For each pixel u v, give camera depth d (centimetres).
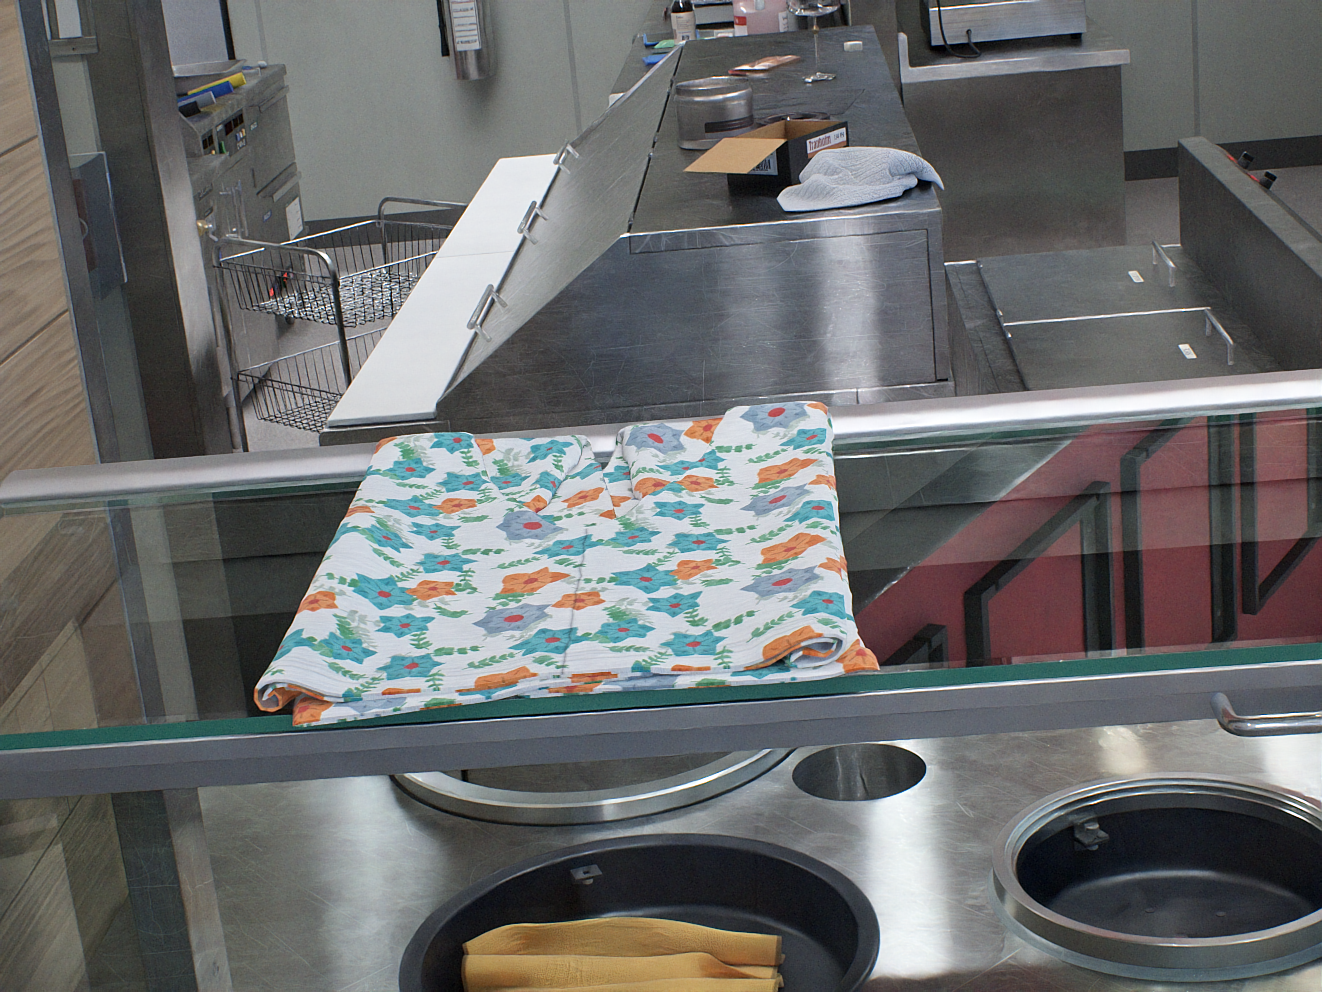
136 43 324.7
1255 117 890.5
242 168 700.8
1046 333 412.1
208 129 663.9
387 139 908.3
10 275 183.1
